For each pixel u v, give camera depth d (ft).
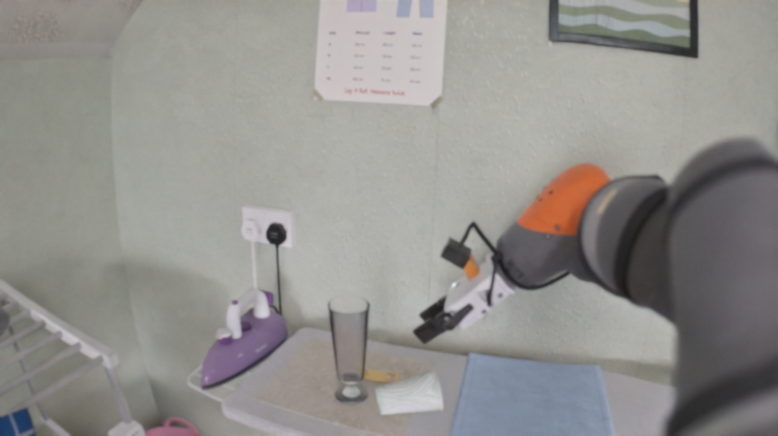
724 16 2.724
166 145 4.008
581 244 1.728
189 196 4.027
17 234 2.977
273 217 3.703
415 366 3.153
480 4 3.150
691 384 0.659
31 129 3.097
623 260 1.460
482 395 2.828
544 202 2.245
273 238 3.654
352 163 3.572
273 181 3.767
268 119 3.685
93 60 3.775
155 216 4.193
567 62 3.080
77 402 3.520
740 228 0.748
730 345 0.620
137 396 4.512
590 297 3.309
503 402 2.749
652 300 1.395
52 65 3.244
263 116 3.692
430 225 3.508
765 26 2.641
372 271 3.686
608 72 3.022
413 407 2.537
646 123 3.014
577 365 3.149
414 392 2.551
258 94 3.672
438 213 3.478
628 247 1.441
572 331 3.384
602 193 1.710
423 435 2.423
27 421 1.420
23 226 3.055
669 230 0.981
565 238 2.155
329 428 2.419
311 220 3.740
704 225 0.831
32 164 3.147
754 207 0.754
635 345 3.280
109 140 4.168
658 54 2.910
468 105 3.294
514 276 2.295
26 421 1.413
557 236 2.170
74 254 3.725
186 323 4.342
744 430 0.458
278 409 2.531
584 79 3.072
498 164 3.314
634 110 3.021
